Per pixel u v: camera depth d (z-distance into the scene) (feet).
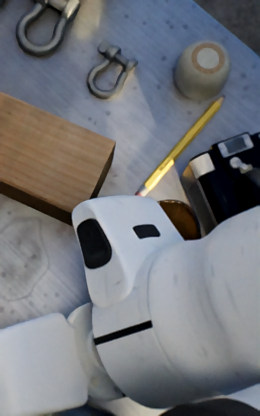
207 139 2.720
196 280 1.212
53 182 2.417
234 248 1.160
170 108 2.760
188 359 1.229
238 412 0.927
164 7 2.866
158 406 1.361
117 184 2.700
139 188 2.690
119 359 1.321
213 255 1.191
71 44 2.852
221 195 2.353
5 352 1.352
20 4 2.910
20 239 2.672
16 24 2.889
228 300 1.143
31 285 2.627
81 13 2.882
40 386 1.356
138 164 2.713
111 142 2.442
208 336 1.193
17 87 2.822
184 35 2.830
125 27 2.855
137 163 2.715
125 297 1.326
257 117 2.729
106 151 2.433
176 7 2.862
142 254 1.392
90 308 1.557
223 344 1.175
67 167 2.426
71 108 2.786
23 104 2.495
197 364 1.228
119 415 2.497
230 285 1.142
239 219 1.210
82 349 1.495
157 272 1.294
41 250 2.657
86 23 2.870
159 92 2.779
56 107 2.791
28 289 2.624
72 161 2.430
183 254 1.290
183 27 2.839
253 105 2.742
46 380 1.371
